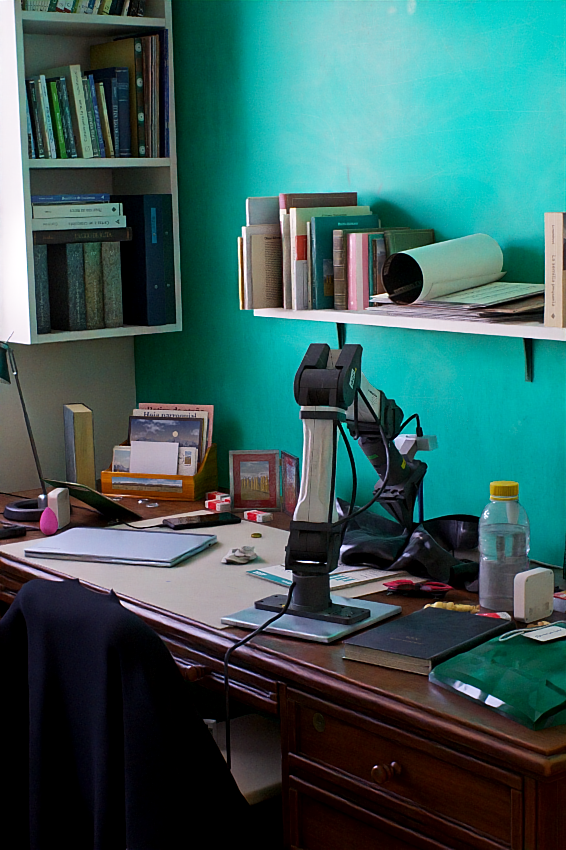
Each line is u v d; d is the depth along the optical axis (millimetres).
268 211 3226
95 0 3638
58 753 2588
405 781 2215
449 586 2722
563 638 2264
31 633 2610
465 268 2852
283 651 2426
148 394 4067
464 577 2778
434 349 3173
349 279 3085
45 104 3578
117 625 2398
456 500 3171
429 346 3184
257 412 3688
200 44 3707
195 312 3850
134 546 3089
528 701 2080
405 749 2207
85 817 2573
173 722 2406
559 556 2960
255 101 3560
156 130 3744
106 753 2423
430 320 2837
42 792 2601
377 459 2883
